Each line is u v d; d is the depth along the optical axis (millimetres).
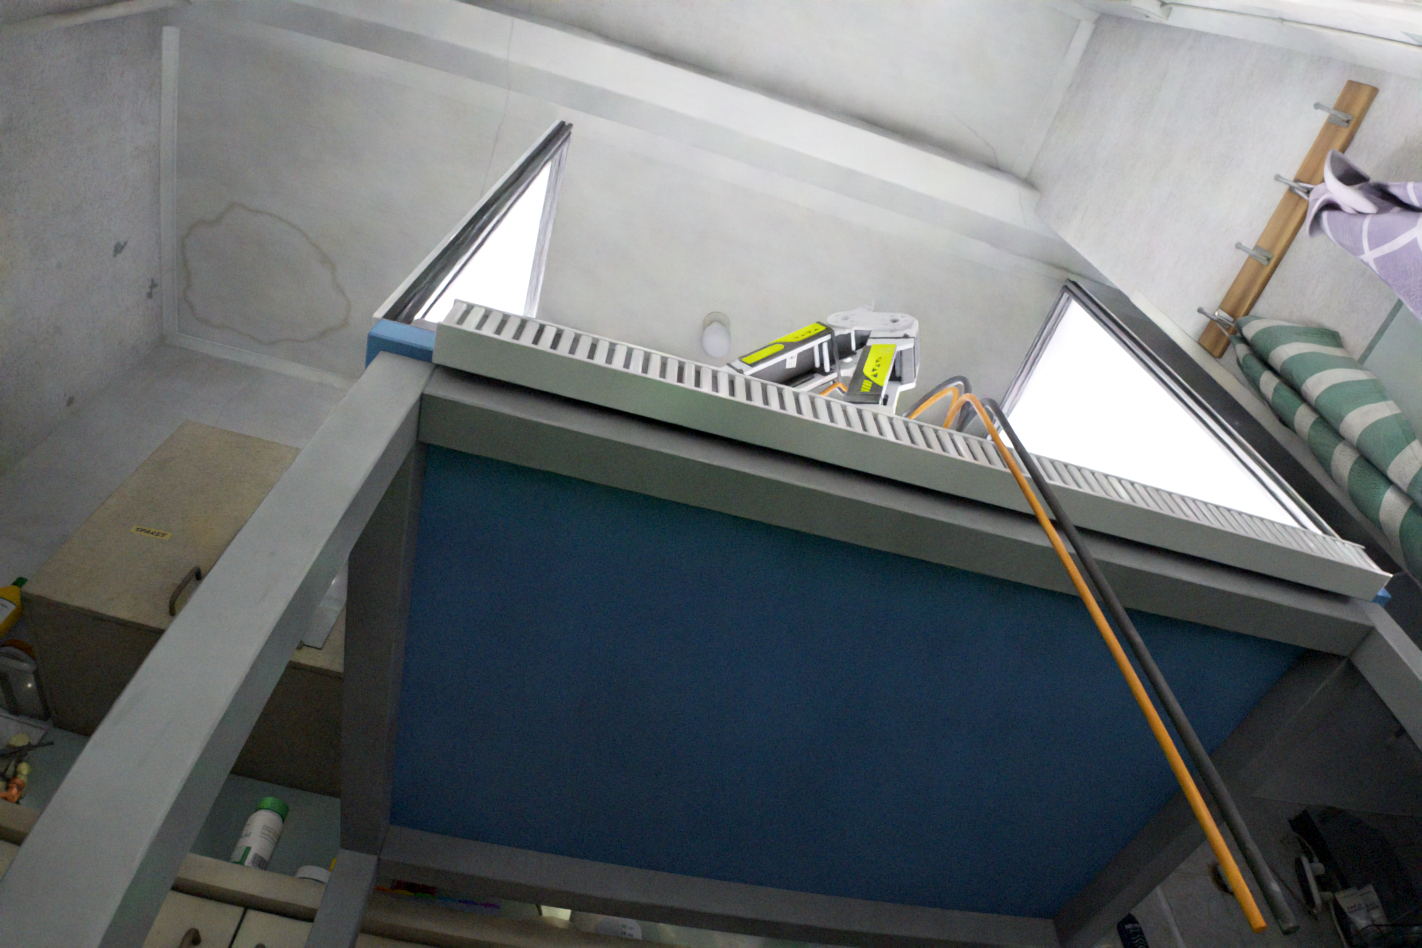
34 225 1807
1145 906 1929
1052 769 810
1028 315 2666
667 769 793
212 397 2458
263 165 2343
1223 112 1558
